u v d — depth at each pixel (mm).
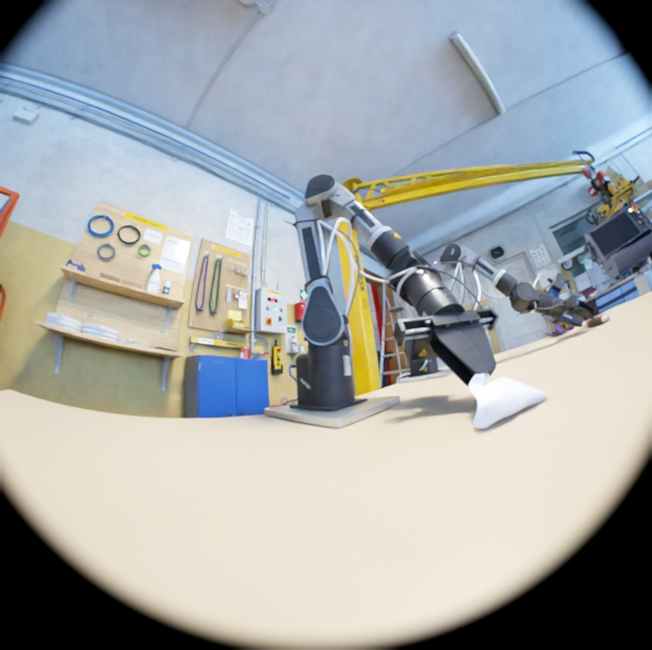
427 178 2409
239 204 2295
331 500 66
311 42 1332
